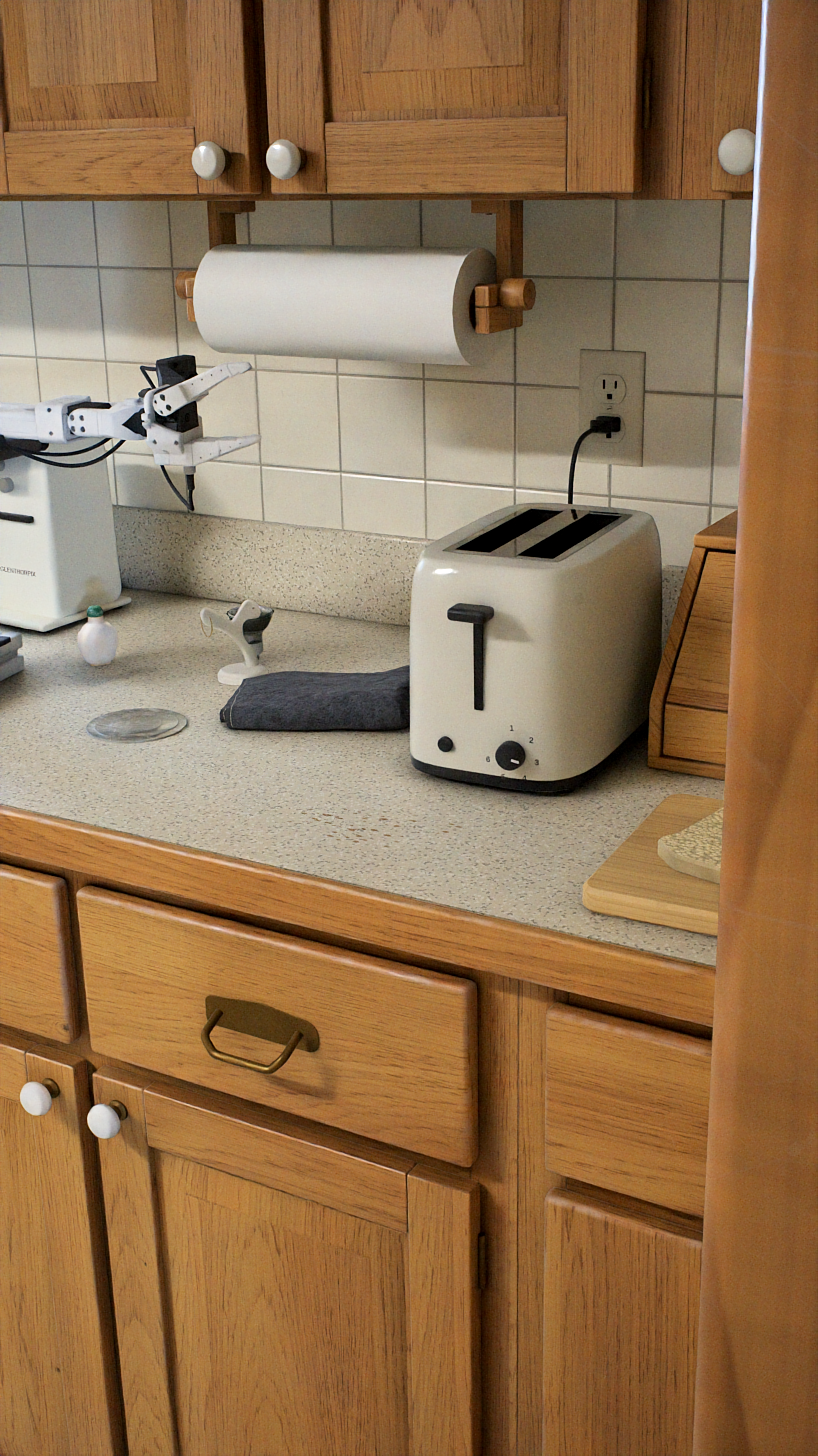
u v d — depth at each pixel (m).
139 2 1.389
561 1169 1.186
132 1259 1.458
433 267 1.434
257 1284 1.388
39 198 1.529
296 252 1.515
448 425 1.734
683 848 1.161
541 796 1.341
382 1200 1.284
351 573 1.834
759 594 0.101
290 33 1.327
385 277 1.453
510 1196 1.245
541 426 1.681
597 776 1.381
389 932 1.171
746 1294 0.117
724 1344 0.119
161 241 1.844
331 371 1.785
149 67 1.404
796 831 0.104
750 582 0.101
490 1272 1.279
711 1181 0.116
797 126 0.091
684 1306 1.168
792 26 0.090
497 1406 1.319
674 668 1.387
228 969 1.291
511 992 1.186
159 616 1.881
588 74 1.217
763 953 0.108
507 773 1.336
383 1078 1.245
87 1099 1.444
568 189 1.252
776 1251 0.115
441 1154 1.239
